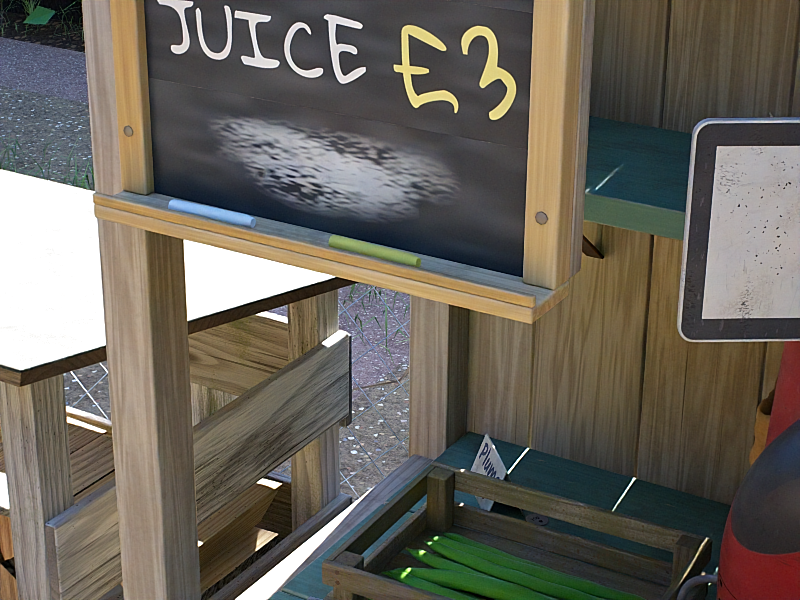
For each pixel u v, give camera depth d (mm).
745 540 1194
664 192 1492
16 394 1515
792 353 1198
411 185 1151
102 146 1313
